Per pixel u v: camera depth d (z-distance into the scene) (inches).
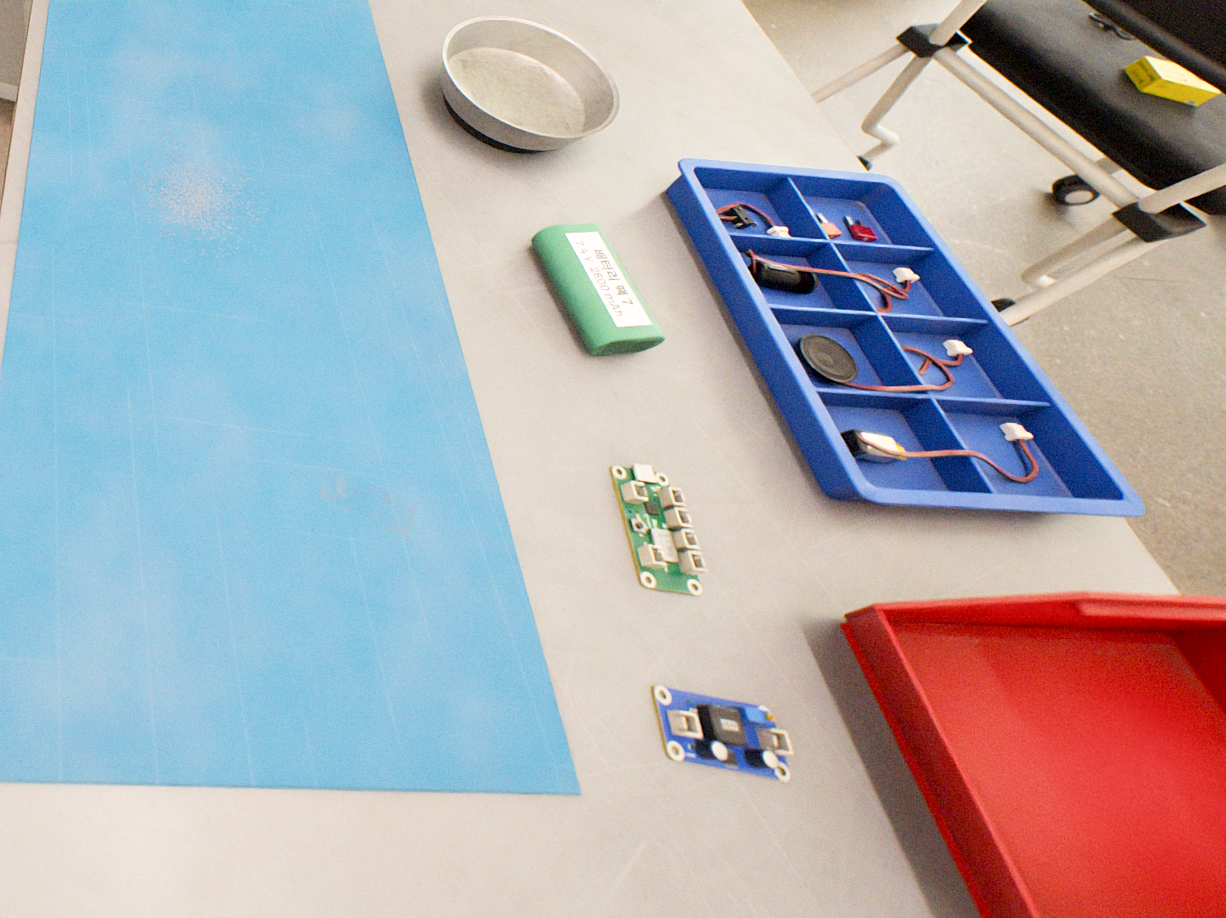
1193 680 10.86
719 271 14.59
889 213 15.77
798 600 11.27
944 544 12.03
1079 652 10.93
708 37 19.65
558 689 10.24
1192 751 10.30
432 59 17.98
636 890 9.04
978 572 11.81
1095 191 58.27
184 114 15.93
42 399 11.87
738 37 19.79
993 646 10.86
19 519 10.76
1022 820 9.61
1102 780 9.97
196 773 9.22
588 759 9.79
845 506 12.24
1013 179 61.40
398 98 17.03
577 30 19.26
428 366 12.91
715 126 17.56
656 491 12.00
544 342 13.54
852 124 63.53
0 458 11.25
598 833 9.33
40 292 13.01
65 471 11.23
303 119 16.20
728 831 9.48
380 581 10.76
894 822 9.71
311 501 11.34
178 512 11.05
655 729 10.07
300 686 9.88
